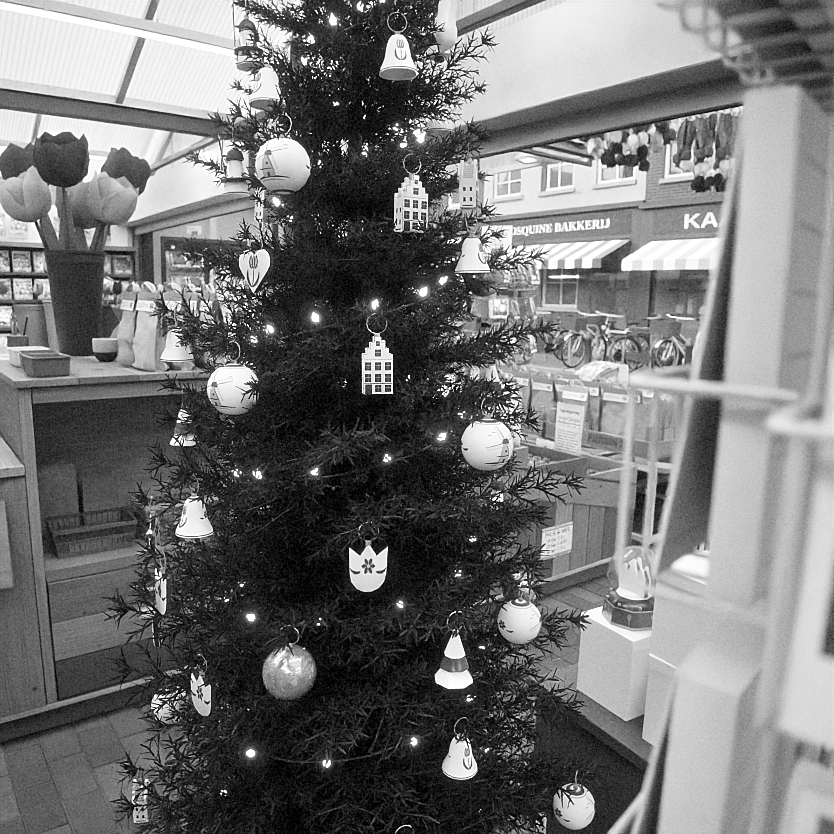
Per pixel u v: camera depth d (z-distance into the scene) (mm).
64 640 2144
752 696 159
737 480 144
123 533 2298
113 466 2696
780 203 132
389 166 782
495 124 2695
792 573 130
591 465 3808
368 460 895
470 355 872
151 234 7026
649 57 2053
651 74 2054
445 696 928
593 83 2223
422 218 790
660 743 162
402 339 853
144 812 1025
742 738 157
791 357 145
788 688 101
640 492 4778
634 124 2333
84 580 2159
